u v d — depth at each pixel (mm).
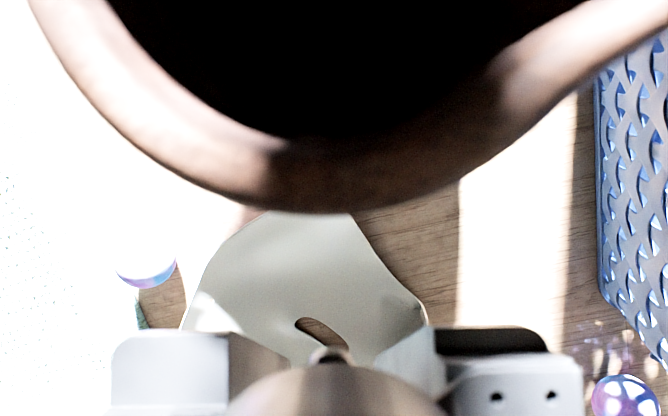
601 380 275
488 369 97
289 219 242
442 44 207
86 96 81
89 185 274
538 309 274
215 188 81
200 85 115
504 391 95
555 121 238
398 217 263
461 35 189
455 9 199
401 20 220
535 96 67
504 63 75
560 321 275
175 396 108
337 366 83
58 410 328
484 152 71
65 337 308
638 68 184
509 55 76
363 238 255
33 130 260
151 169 267
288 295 281
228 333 110
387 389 73
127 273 250
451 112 77
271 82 210
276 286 277
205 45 153
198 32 150
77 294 295
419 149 74
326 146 100
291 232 252
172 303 296
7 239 287
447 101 95
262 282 272
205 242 279
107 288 291
